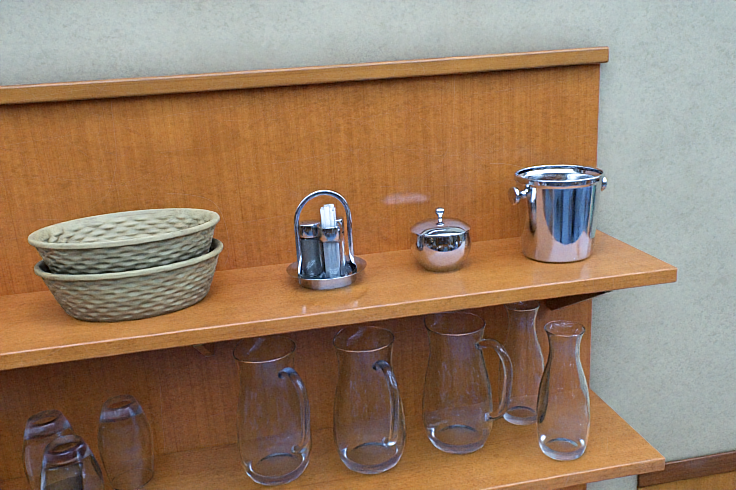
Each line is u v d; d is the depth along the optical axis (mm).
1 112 949
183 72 993
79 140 977
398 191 1087
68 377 1065
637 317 1252
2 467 1083
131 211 989
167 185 1016
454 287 930
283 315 869
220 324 852
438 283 949
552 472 1019
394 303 887
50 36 949
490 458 1061
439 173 1092
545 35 1081
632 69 1124
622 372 1278
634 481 1352
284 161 1040
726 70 1156
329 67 1000
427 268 999
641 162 1171
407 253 1092
